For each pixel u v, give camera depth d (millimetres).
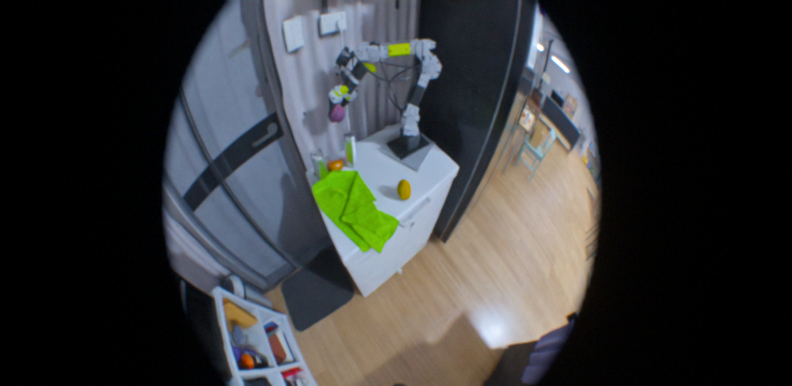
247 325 594
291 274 1261
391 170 757
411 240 988
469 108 695
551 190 1782
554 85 3244
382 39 674
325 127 805
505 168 1853
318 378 789
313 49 522
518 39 306
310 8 391
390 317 1109
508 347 747
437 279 1262
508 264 1253
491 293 1130
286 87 541
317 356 898
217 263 656
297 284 1212
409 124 707
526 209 1600
